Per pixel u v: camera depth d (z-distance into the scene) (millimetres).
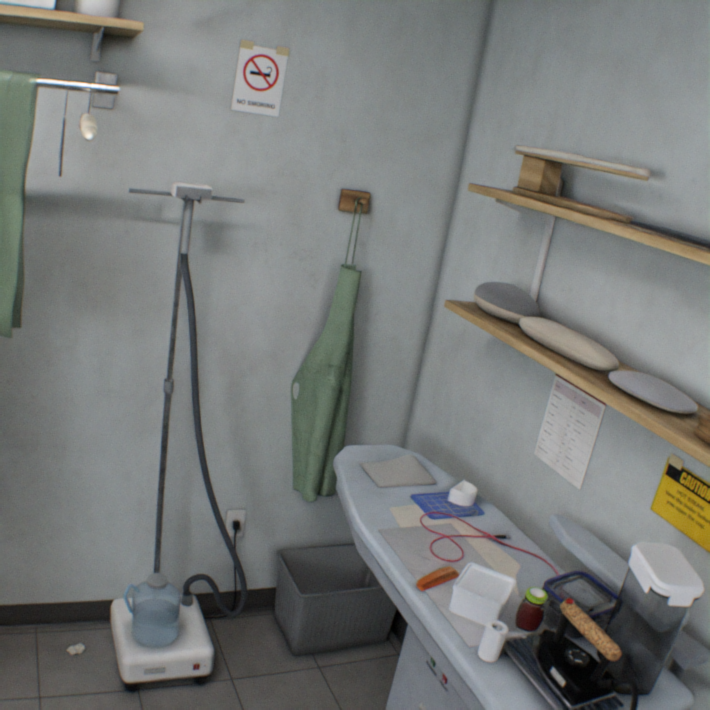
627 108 1707
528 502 2059
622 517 1713
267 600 2768
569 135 1914
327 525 2753
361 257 2402
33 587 2347
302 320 2400
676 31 1544
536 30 2035
